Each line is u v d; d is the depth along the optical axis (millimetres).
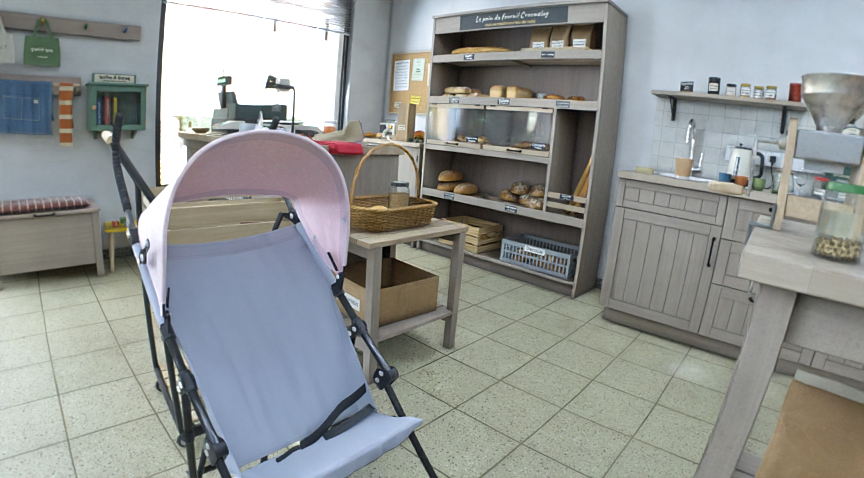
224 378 794
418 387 1743
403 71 4206
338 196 979
